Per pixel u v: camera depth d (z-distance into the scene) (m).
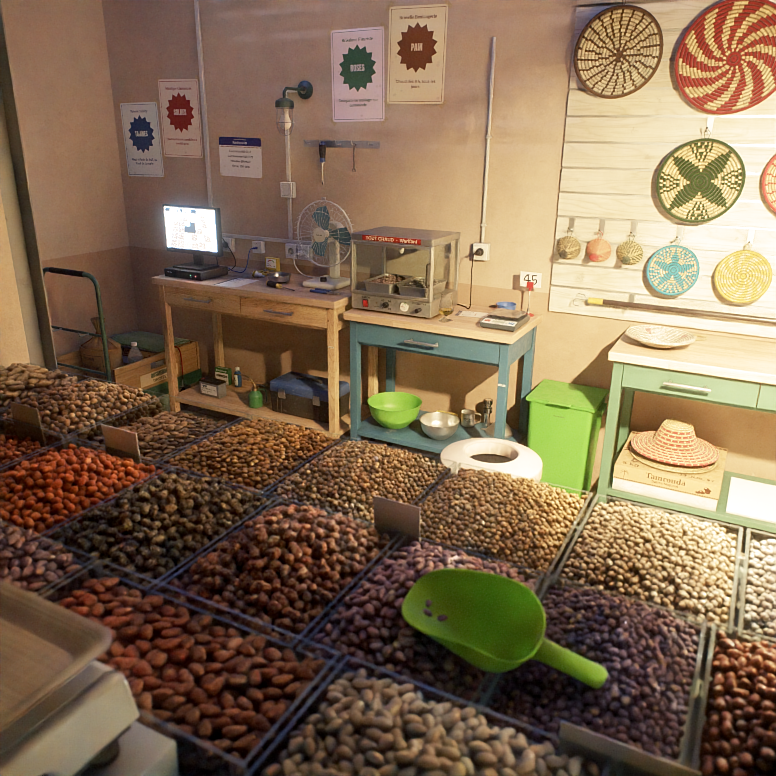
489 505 1.114
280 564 0.926
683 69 2.745
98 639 0.601
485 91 3.212
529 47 3.069
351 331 3.399
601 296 3.221
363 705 0.682
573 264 3.248
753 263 2.859
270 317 3.580
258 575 0.915
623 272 3.144
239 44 3.736
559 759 0.638
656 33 2.757
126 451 1.317
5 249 1.831
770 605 0.906
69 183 4.093
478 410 3.716
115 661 0.777
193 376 4.459
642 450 2.991
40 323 2.032
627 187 3.032
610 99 2.961
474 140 3.303
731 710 0.732
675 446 2.948
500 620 0.819
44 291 1.982
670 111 2.871
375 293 3.312
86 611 0.851
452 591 0.832
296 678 0.763
